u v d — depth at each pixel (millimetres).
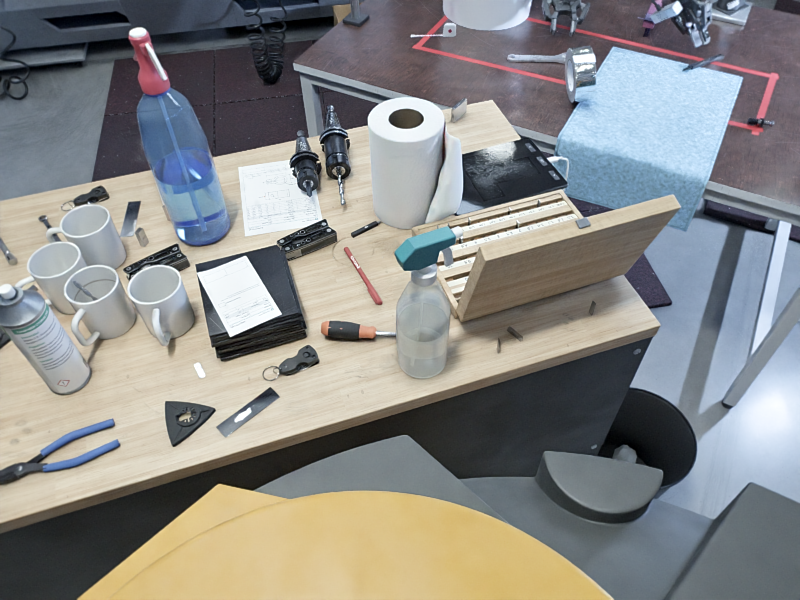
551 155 2783
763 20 1970
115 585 498
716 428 1968
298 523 512
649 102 1691
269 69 3038
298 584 483
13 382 1022
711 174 1511
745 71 1790
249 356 1051
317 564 492
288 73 3209
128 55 3367
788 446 1929
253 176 1338
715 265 2396
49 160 2817
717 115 1652
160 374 1030
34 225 1250
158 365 1041
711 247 2455
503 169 1335
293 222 1249
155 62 943
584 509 632
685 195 1538
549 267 979
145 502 967
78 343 1069
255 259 1099
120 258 1171
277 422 973
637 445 1887
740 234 2499
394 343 1065
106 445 938
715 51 1858
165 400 999
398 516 515
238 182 1327
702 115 1653
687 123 1632
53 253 1094
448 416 1081
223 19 3262
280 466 1020
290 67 3244
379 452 602
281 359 1046
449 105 1696
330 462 596
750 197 1478
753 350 1884
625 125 1628
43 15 3008
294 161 1289
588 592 478
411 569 489
